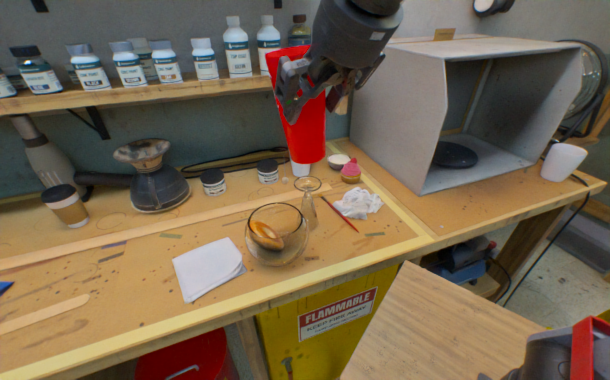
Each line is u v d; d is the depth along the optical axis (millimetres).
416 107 683
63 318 470
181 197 729
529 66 841
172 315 472
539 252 1724
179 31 712
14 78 598
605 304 1424
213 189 752
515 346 409
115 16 651
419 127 689
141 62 658
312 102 355
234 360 1218
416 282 505
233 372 1036
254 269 553
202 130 880
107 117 762
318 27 241
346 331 849
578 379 220
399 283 503
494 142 1000
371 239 620
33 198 767
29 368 405
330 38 235
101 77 583
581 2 1163
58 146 759
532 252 1028
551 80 796
